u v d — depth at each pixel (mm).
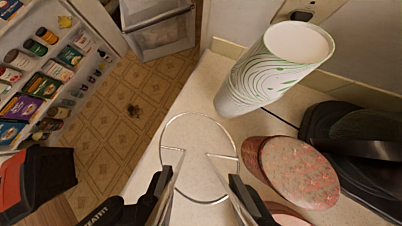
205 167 363
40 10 1038
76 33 1296
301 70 131
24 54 1003
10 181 945
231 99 261
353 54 255
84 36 1332
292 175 226
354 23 219
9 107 1060
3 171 993
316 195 210
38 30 1038
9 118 1134
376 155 181
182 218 332
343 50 259
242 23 340
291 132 345
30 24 1025
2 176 975
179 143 405
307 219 279
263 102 206
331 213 274
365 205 248
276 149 246
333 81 317
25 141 1336
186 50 1574
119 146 1309
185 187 357
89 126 1497
